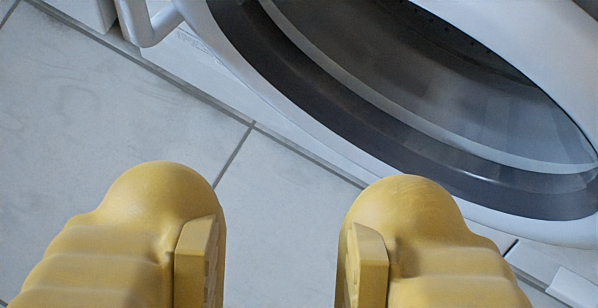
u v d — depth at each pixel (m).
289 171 1.420
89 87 1.438
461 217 0.269
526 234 1.094
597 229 0.998
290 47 1.118
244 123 1.435
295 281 1.386
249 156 1.423
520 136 1.116
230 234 1.397
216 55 1.113
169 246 0.245
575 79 0.799
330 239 1.400
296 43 1.158
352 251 0.252
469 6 0.785
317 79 1.134
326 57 1.152
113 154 1.417
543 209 1.060
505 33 0.788
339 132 1.151
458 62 1.162
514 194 1.087
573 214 1.022
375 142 1.149
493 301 0.228
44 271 0.228
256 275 1.386
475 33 0.800
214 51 1.105
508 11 0.782
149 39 1.037
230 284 1.382
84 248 0.245
